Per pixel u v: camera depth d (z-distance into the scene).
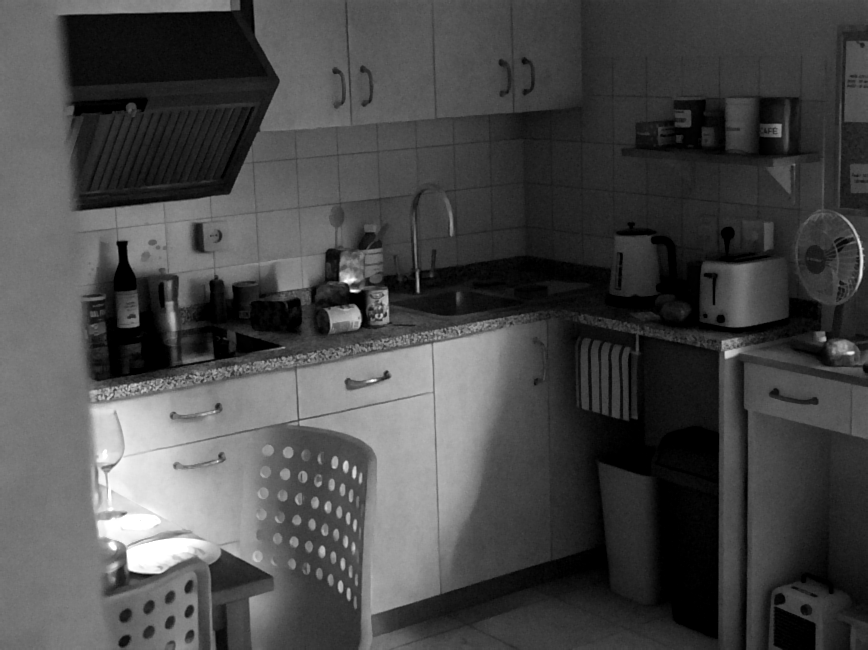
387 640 4.340
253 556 3.461
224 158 4.100
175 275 4.295
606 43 4.710
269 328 4.258
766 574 4.103
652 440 4.798
